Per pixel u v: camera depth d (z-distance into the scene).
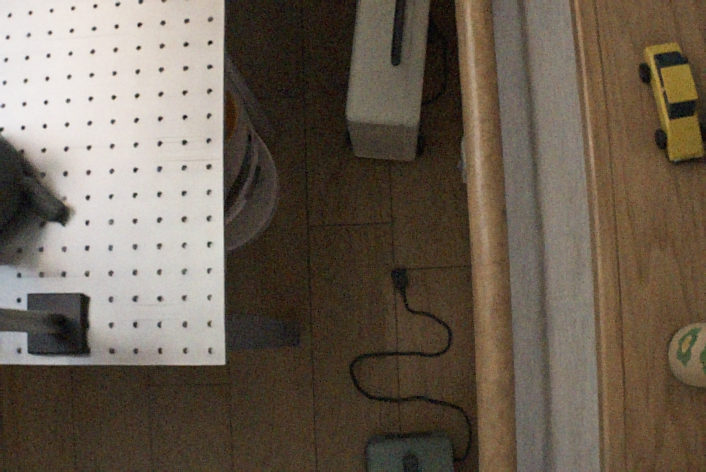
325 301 1.607
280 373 1.596
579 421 0.694
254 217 1.315
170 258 0.870
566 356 0.748
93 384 1.609
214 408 1.594
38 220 0.881
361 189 1.627
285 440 1.581
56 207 0.859
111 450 1.593
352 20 1.665
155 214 0.875
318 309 1.606
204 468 1.582
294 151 1.641
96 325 0.866
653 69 0.546
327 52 1.660
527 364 0.990
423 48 1.337
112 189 0.881
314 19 1.669
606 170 0.557
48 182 0.885
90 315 0.867
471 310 1.592
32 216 0.882
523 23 0.900
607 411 0.539
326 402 1.586
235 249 1.413
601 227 0.553
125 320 0.865
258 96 1.657
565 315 0.748
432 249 1.608
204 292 0.864
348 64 1.655
